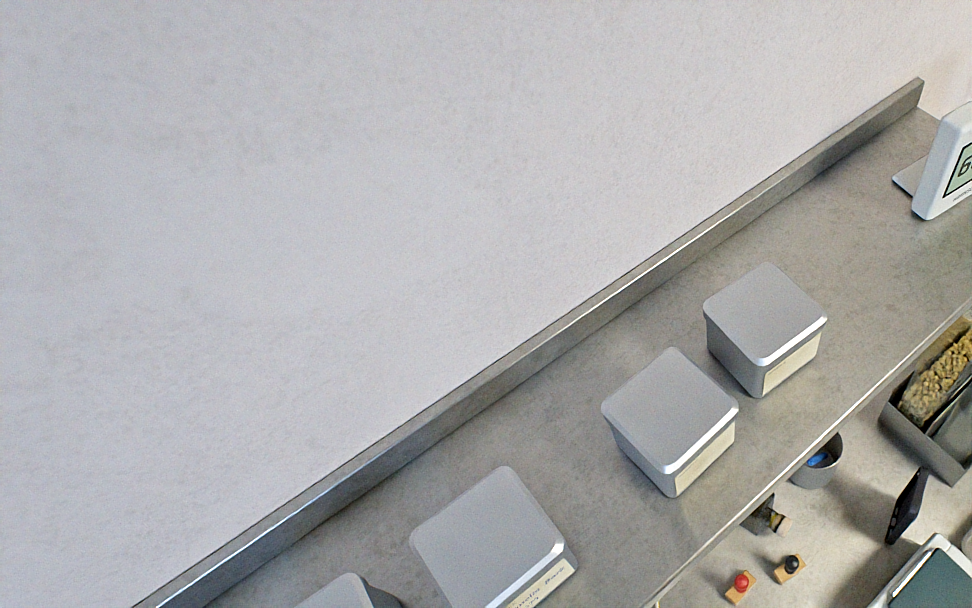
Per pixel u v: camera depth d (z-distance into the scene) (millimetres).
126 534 342
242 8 234
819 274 550
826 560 943
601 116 389
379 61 279
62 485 300
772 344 443
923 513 983
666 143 447
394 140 306
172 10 220
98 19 209
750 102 485
